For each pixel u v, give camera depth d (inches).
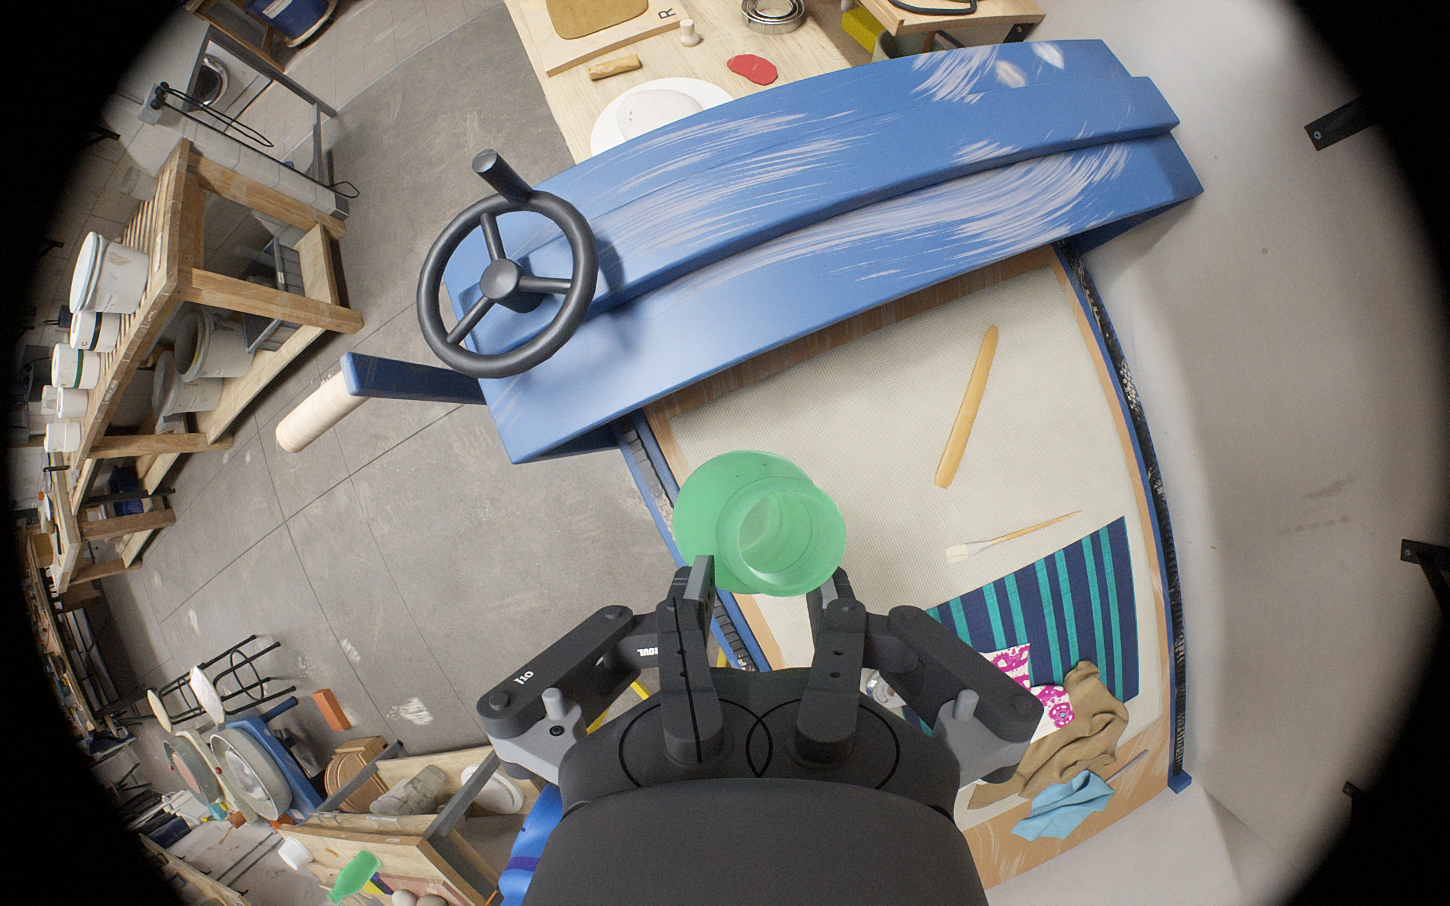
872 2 12.64
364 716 59.13
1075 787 19.50
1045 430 19.69
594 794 2.77
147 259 21.70
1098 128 9.92
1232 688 16.45
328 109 51.32
